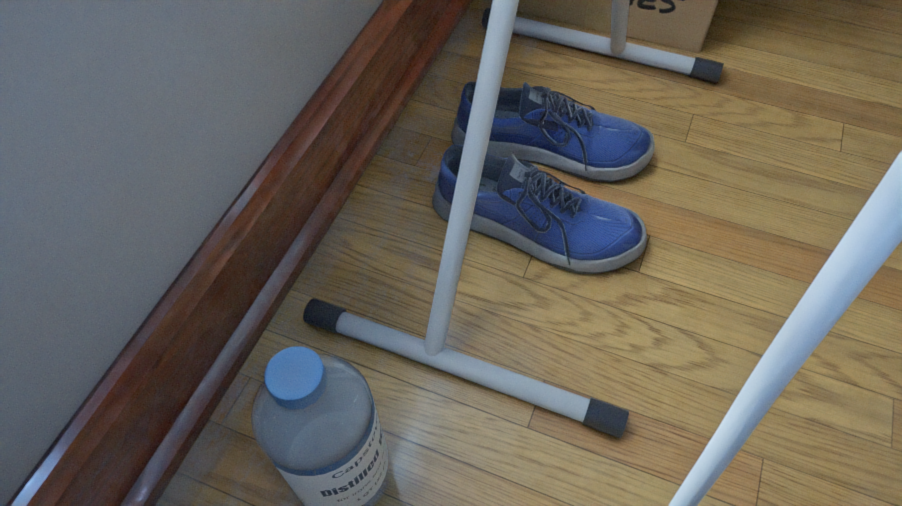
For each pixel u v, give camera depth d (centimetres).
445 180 80.4
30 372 50.8
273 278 78.3
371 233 84.4
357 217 85.8
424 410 71.2
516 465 67.8
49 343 51.7
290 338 76.3
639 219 80.5
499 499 66.0
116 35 48.7
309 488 55.3
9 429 50.5
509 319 77.2
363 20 84.3
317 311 75.1
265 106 69.6
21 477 53.2
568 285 79.7
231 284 70.8
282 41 68.9
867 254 9.0
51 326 51.3
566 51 103.2
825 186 87.5
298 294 79.5
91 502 59.8
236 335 74.2
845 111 95.1
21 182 45.0
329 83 79.4
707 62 97.2
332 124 81.4
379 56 88.1
